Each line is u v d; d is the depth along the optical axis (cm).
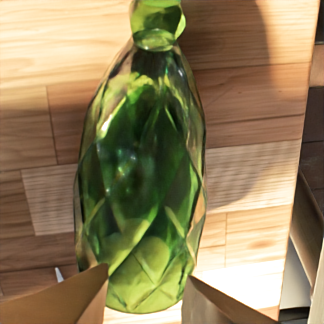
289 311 86.2
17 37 23.8
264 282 38.4
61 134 27.4
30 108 26.0
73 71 25.7
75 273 32.9
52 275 32.5
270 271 37.9
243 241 35.5
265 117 30.6
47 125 26.8
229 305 12.0
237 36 27.4
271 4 26.9
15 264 31.1
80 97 26.6
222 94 29.0
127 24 25.3
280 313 85.7
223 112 29.7
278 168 33.0
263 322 11.1
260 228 35.3
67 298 10.0
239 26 27.1
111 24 25.0
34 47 24.4
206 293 12.7
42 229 30.3
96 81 26.4
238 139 30.9
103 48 25.5
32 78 25.2
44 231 30.4
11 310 8.5
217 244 35.0
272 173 33.0
